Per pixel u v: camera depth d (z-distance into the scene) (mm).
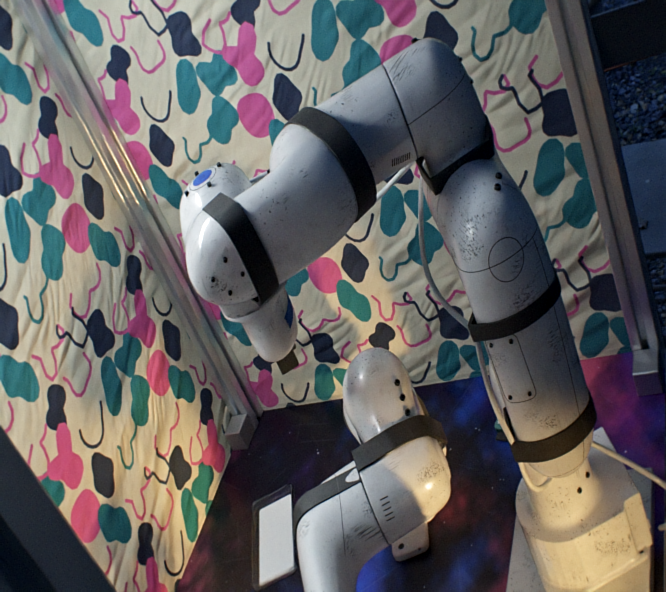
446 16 1057
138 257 1380
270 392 1543
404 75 748
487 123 786
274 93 1197
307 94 1181
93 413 1251
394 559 1191
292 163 720
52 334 1200
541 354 751
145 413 1349
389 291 1325
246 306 796
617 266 1124
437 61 746
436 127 756
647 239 1887
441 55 749
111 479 1266
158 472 1359
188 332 1464
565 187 1132
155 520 1339
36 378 1165
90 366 1257
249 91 1208
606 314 1220
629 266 1129
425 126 753
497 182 730
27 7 1212
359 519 838
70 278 1243
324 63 1146
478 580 1101
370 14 1087
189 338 1471
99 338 1280
